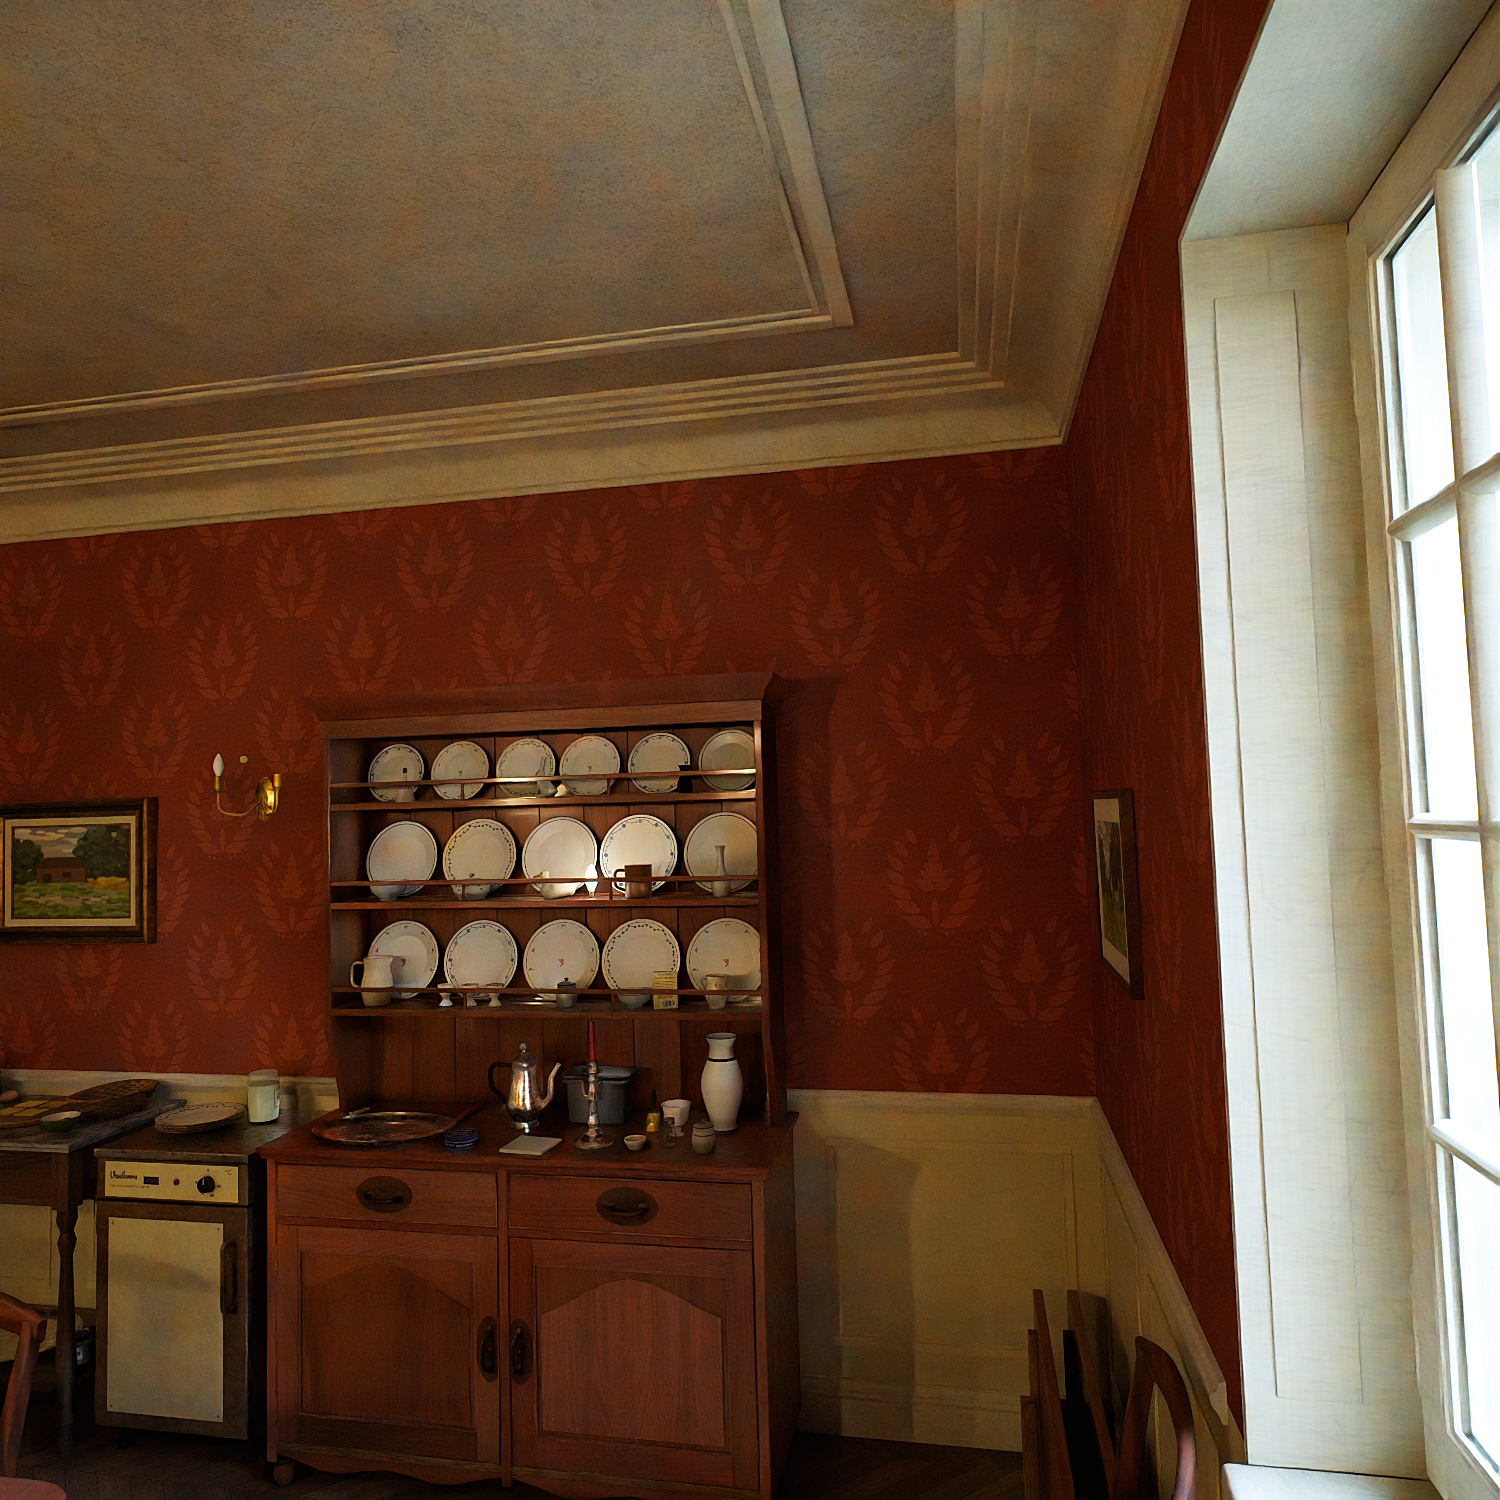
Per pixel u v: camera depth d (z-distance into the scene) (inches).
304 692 140.26
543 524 134.67
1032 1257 117.93
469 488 136.06
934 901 122.23
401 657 137.67
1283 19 42.46
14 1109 132.98
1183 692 63.30
